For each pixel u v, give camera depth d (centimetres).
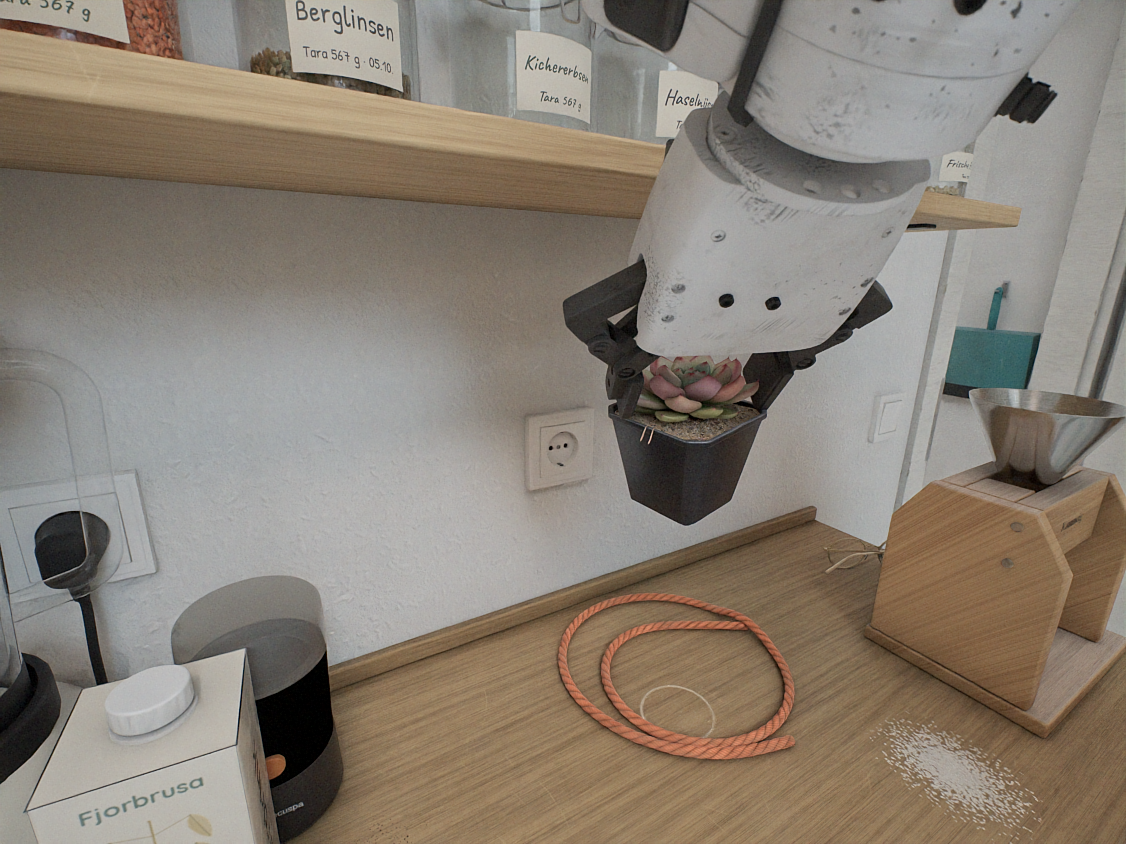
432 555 54.7
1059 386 150.4
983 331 164.8
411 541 53.1
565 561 64.3
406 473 51.1
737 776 43.2
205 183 37.3
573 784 42.3
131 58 19.6
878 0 12.0
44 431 36.8
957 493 50.2
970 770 44.0
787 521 84.6
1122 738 47.3
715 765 44.1
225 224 39.2
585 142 29.8
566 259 54.5
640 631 59.5
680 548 74.8
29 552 37.0
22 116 21.0
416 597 54.9
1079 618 58.0
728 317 23.4
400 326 47.5
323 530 48.3
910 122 14.1
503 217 50.0
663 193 20.8
